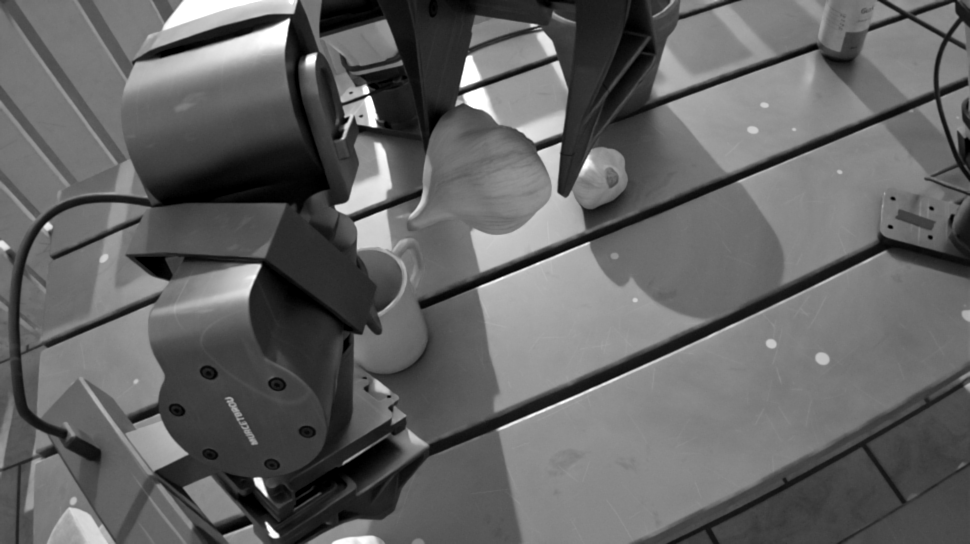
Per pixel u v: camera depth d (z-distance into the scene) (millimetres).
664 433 514
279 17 233
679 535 1114
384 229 700
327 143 236
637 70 286
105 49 1134
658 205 663
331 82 252
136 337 666
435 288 641
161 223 232
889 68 731
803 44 781
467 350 592
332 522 313
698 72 776
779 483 1135
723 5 871
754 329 556
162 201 239
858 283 564
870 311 545
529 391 557
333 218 278
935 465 1091
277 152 226
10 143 1180
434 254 667
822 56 762
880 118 696
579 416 536
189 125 219
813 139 680
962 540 651
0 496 1369
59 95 1154
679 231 634
